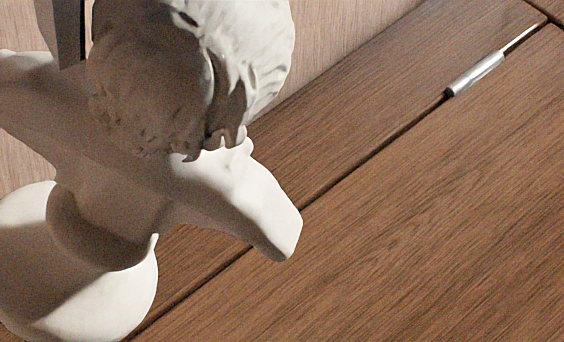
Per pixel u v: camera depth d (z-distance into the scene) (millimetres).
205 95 401
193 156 431
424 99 878
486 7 927
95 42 413
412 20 919
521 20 920
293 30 422
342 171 844
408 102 877
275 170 843
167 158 448
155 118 408
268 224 465
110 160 451
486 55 901
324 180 839
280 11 413
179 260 803
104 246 489
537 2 930
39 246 510
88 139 450
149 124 412
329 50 887
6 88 451
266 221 464
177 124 408
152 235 499
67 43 409
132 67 402
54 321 504
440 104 883
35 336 505
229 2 402
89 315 509
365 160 855
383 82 886
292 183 837
